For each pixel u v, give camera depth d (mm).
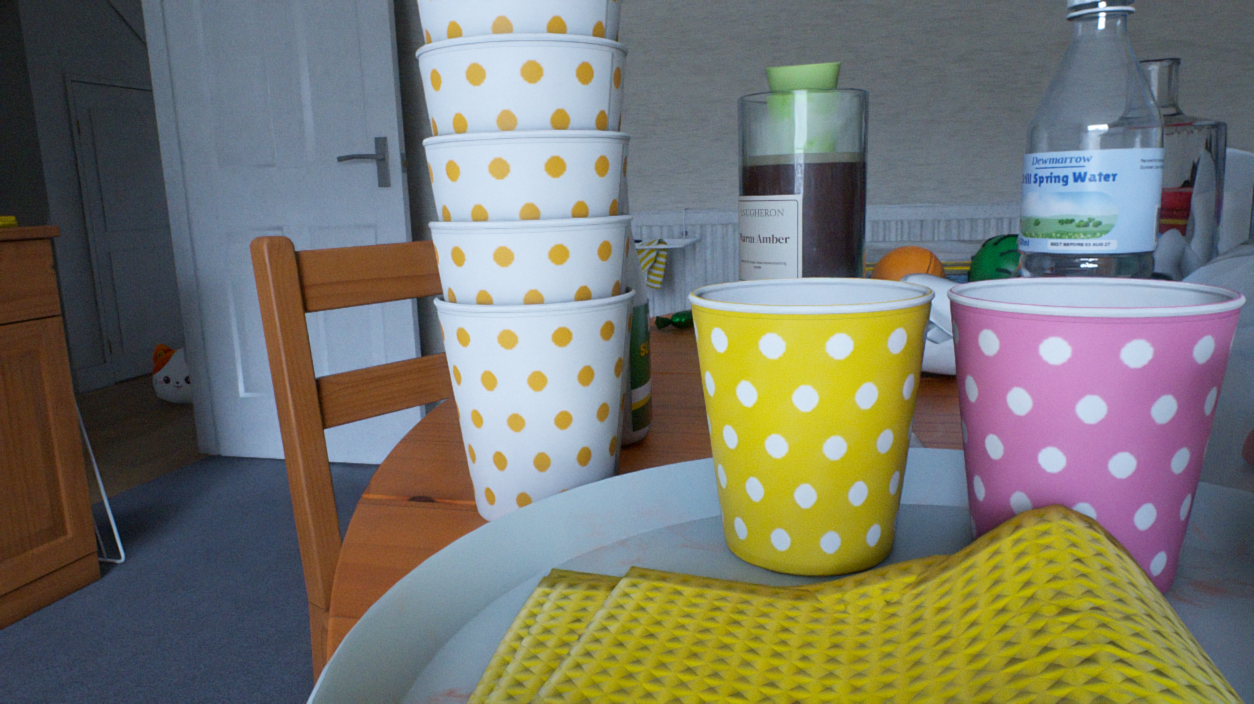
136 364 4532
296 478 917
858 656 189
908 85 2511
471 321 284
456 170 277
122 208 4426
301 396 909
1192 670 160
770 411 238
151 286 4614
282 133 2771
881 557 255
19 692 1620
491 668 200
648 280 2495
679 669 190
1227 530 258
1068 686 146
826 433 236
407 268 1019
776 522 247
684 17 2636
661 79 2688
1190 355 208
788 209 544
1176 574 245
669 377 540
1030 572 183
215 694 1592
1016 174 2482
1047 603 172
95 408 3900
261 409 2987
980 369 232
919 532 280
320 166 2759
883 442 241
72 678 1662
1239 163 649
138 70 4524
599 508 282
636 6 2666
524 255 276
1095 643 157
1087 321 208
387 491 347
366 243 2773
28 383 1905
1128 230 434
